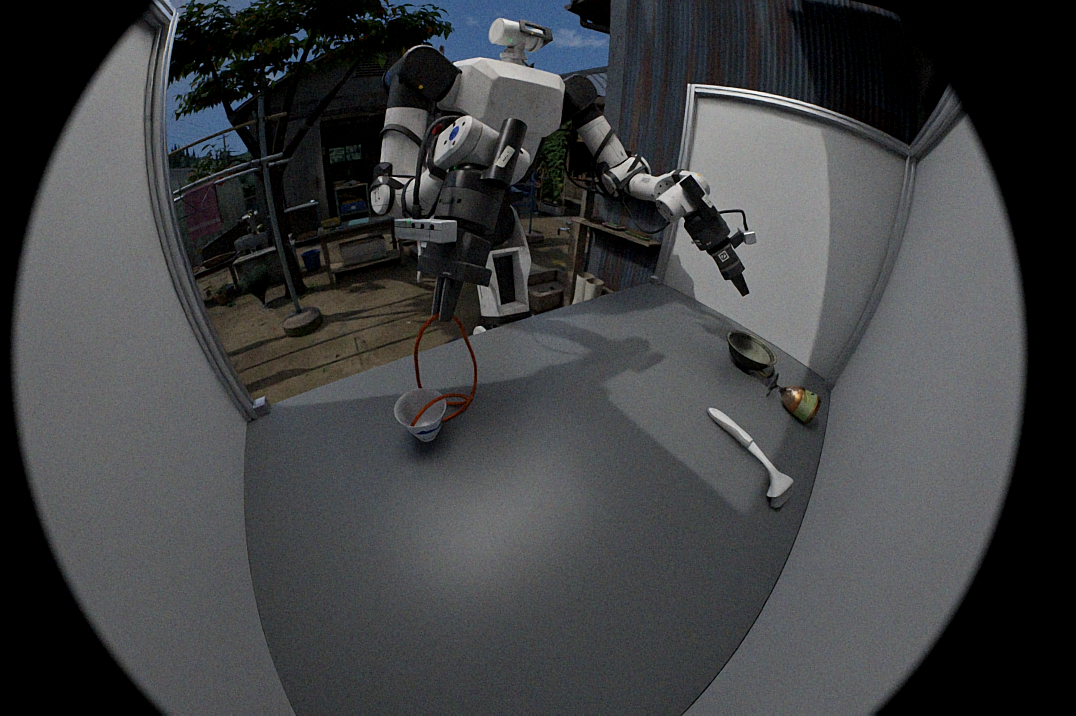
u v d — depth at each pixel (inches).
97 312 3.15
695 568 11.37
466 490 15.46
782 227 24.72
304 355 67.41
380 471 15.84
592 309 33.77
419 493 15.01
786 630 5.33
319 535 11.89
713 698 4.79
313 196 156.89
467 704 6.37
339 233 96.72
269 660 5.30
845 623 2.69
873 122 12.98
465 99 17.80
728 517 13.54
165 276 8.70
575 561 12.34
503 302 33.47
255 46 32.68
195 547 5.83
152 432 5.97
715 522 13.42
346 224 103.59
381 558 11.66
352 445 17.08
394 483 15.33
